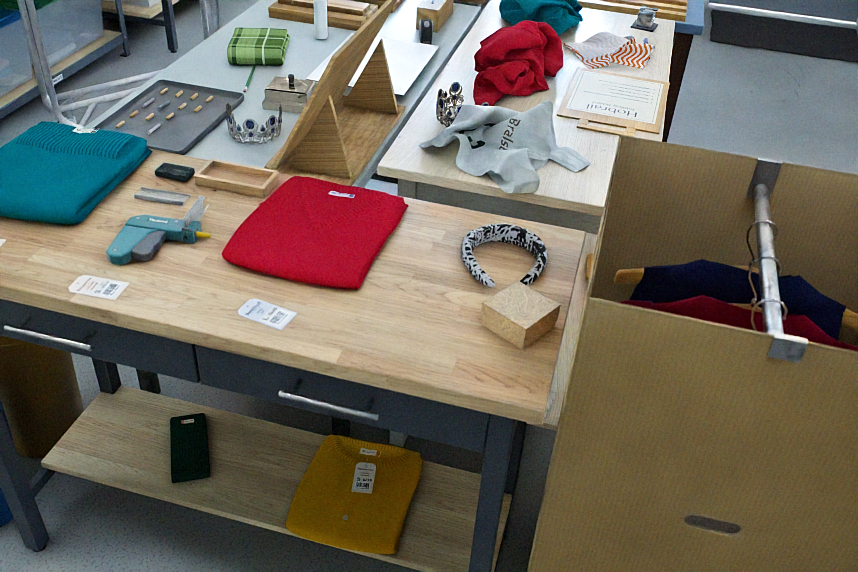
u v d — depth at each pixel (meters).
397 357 1.272
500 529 1.880
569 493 1.315
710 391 1.122
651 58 2.304
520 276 1.456
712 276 1.403
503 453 1.339
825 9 5.368
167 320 1.312
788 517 1.219
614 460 1.246
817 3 5.360
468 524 1.886
